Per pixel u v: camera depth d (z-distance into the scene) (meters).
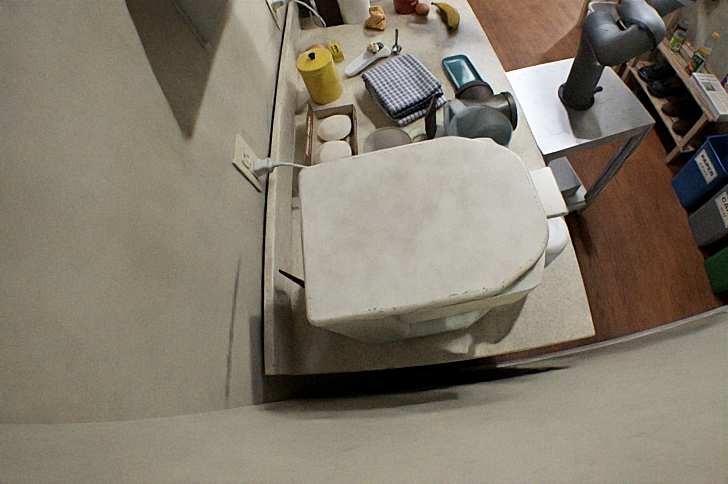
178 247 0.401
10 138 0.181
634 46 0.594
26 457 0.097
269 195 0.670
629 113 0.866
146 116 0.358
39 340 0.192
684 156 1.476
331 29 1.002
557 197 0.320
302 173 0.390
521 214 0.320
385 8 0.999
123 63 0.315
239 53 0.634
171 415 0.323
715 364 0.180
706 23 1.098
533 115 0.927
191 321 0.402
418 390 0.637
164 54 0.392
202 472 0.134
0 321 0.161
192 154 0.454
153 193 0.364
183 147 0.433
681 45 1.256
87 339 0.241
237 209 0.574
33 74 0.198
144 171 0.351
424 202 0.345
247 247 0.591
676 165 1.470
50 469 0.093
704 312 1.169
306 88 0.903
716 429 0.078
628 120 0.858
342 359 0.607
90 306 0.253
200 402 0.380
